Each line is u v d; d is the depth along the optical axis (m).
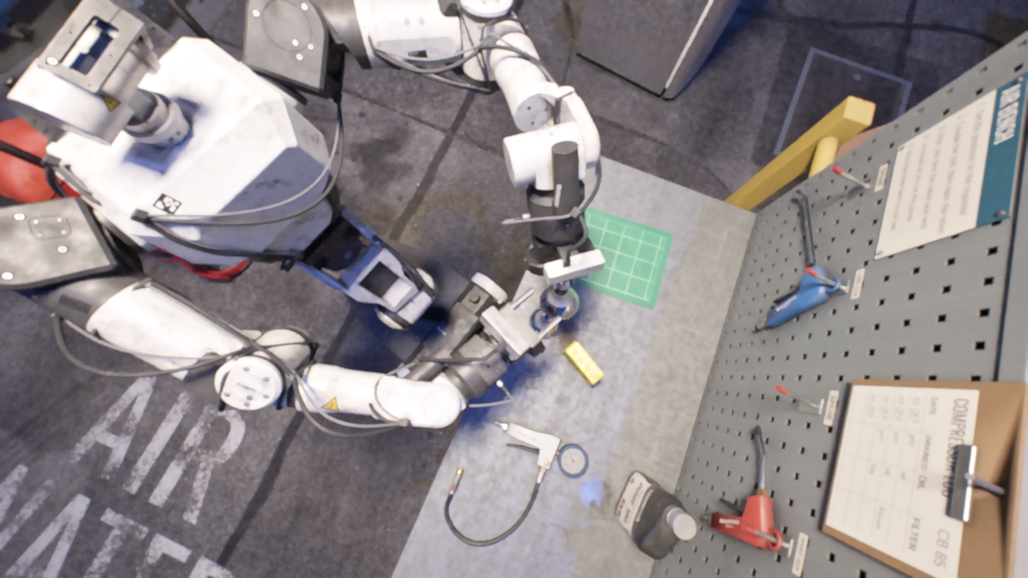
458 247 1.843
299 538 1.537
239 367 0.462
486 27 0.519
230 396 0.471
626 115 2.032
